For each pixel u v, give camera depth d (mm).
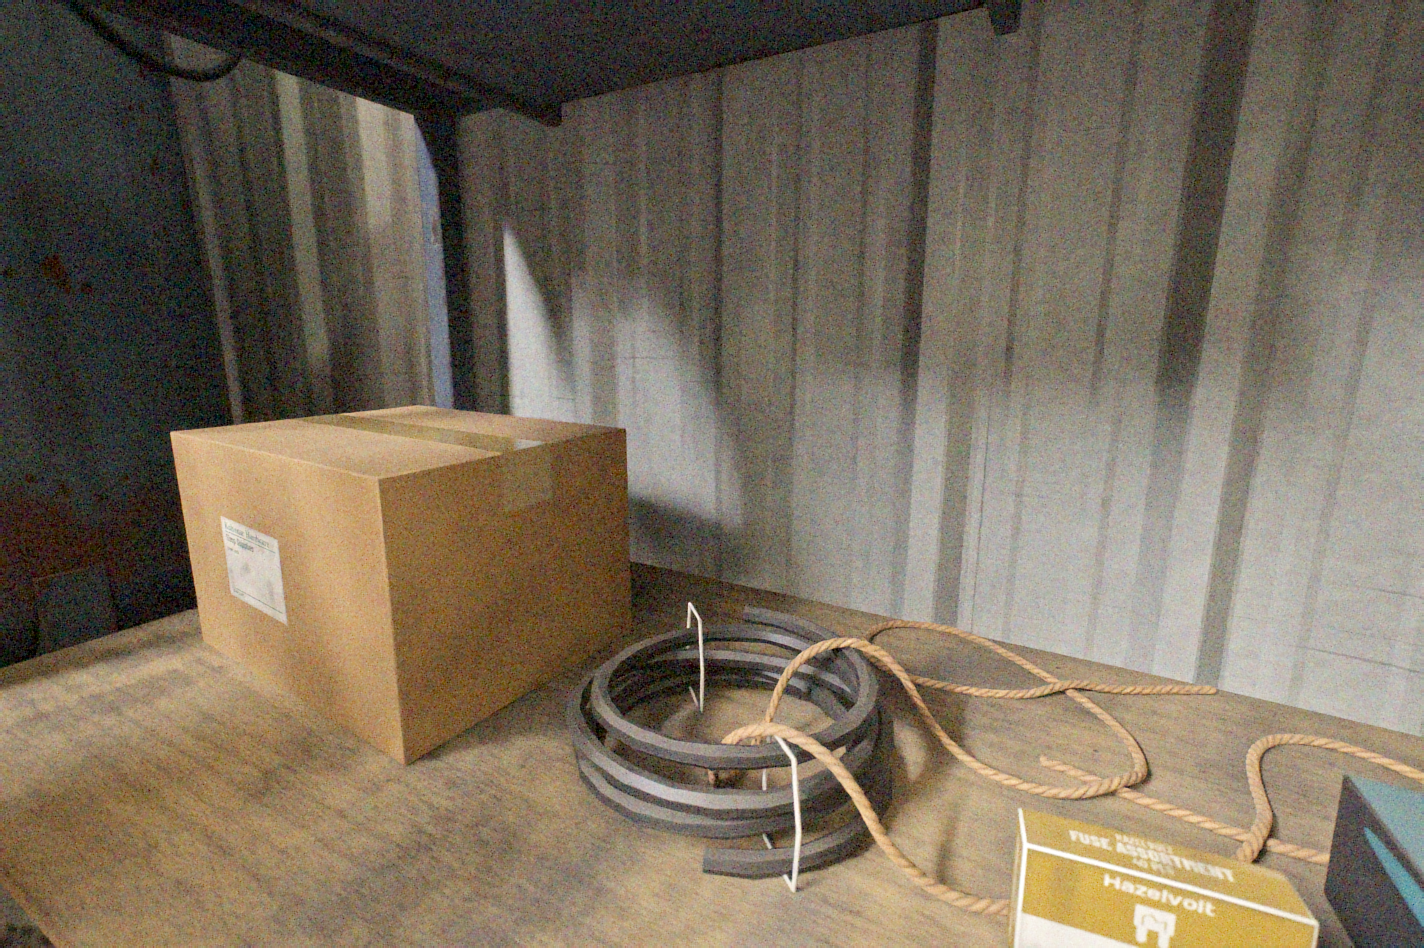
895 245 660
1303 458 526
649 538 883
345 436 546
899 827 381
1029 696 511
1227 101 500
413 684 431
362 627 435
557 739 463
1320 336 510
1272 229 498
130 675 550
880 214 660
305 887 341
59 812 399
